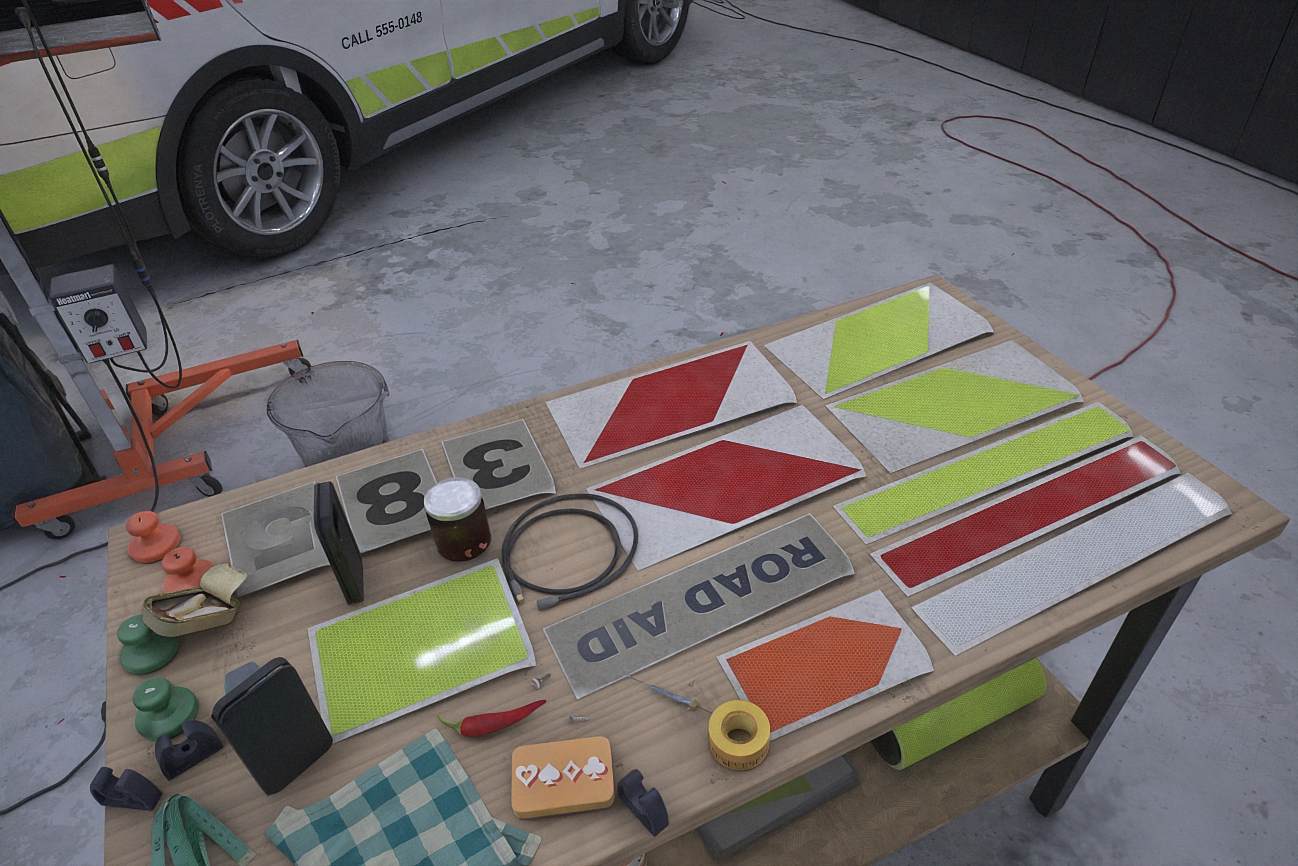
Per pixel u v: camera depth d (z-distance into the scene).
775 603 1.019
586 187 3.864
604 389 1.349
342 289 3.258
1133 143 4.045
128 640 0.958
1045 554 1.067
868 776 1.436
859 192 3.744
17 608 2.143
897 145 4.109
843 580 1.053
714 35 5.491
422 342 2.974
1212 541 1.083
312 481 1.216
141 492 2.446
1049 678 1.565
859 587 1.045
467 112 4.022
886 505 1.143
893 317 1.469
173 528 1.135
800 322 1.481
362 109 3.479
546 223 3.613
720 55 5.190
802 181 3.844
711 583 1.047
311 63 3.209
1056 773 1.583
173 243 3.579
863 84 4.744
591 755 0.867
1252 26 3.637
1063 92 4.563
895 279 3.192
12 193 2.633
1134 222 3.466
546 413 1.315
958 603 1.018
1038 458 1.194
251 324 3.093
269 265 3.414
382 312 3.127
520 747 0.876
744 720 0.893
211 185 3.086
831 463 1.195
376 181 3.980
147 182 2.898
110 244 2.928
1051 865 1.606
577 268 3.323
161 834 0.812
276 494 1.197
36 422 2.202
